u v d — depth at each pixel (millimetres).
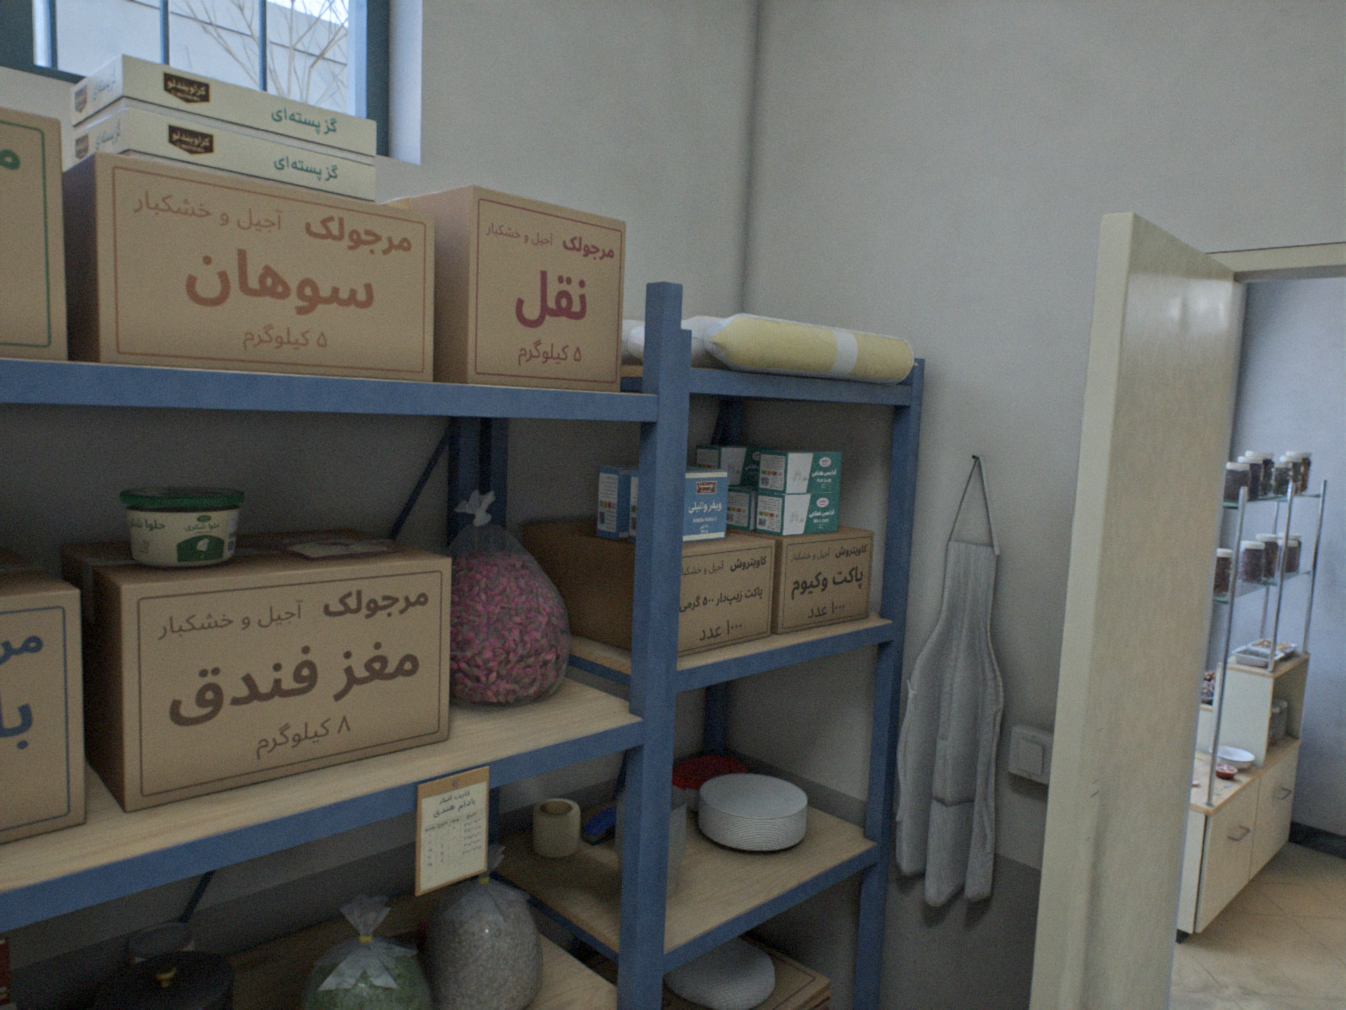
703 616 1419
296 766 1005
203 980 1024
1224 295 1277
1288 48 1289
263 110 916
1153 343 1068
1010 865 1632
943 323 1675
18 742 830
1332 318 4127
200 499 947
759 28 1943
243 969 1358
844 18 1795
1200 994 3132
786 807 1753
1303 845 4291
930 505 1710
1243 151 1332
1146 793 1255
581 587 1484
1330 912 3711
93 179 810
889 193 1742
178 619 910
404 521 1494
